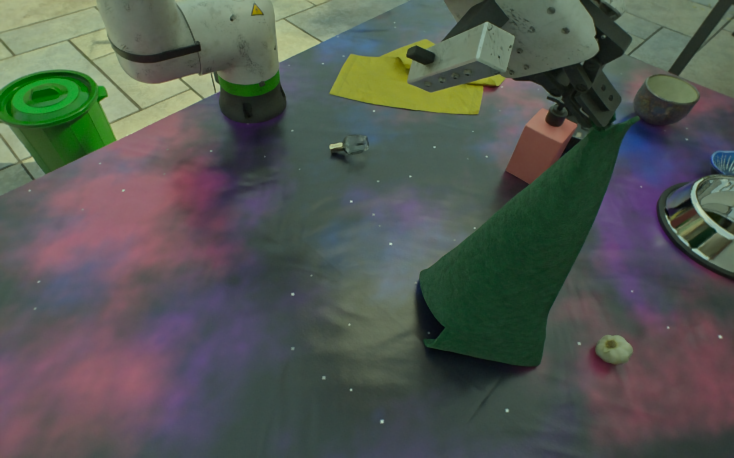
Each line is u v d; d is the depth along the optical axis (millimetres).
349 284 748
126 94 2266
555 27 302
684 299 766
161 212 822
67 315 685
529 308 557
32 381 622
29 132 1510
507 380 660
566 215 442
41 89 1540
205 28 804
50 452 569
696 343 716
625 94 1149
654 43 2892
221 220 818
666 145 1027
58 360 642
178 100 2251
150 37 740
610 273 792
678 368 687
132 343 663
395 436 603
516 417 627
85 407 604
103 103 2204
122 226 797
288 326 695
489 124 1039
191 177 881
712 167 937
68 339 662
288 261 770
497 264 526
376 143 974
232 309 707
